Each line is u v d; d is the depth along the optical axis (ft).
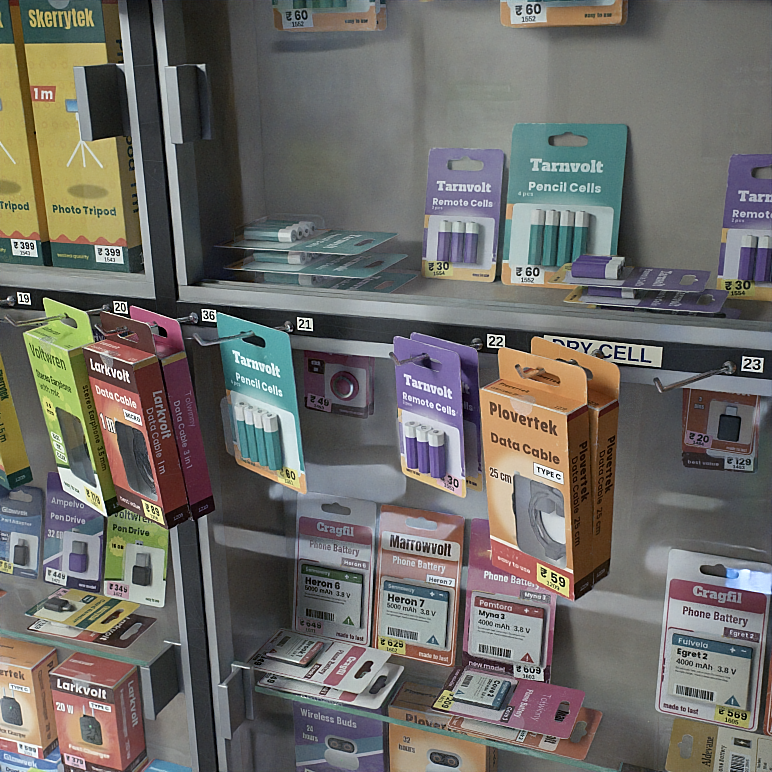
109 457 2.650
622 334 2.236
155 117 2.485
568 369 2.085
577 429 2.076
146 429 2.456
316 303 2.487
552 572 2.223
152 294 2.652
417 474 2.390
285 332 2.359
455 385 2.212
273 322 2.536
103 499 2.686
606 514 2.222
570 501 2.115
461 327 2.359
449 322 2.375
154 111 2.481
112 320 2.530
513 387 2.185
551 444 2.098
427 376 2.269
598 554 2.250
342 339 2.490
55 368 2.621
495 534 2.317
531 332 2.301
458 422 2.239
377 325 2.435
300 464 2.473
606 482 2.183
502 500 2.262
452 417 2.248
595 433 2.107
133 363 2.403
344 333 2.474
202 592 2.882
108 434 2.610
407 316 2.409
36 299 2.784
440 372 2.234
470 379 2.250
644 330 2.216
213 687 2.978
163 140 2.506
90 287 2.717
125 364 2.420
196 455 2.574
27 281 2.787
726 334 2.156
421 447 2.299
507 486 2.235
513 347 2.327
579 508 2.141
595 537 2.220
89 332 2.572
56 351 2.579
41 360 2.670
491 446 2.230
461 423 2.233
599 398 2.125
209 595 2.882
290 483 2.529
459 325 2.360
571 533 2.142
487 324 2.342
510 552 2.300
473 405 2.267
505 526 2.284
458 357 2.181
